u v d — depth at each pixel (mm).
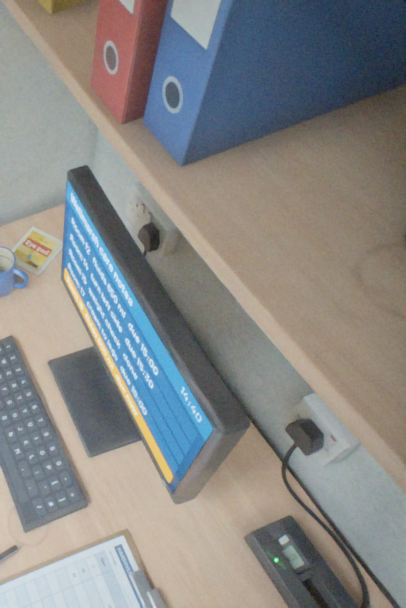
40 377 1200
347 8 494
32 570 996
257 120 558
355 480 952
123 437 1106
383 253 496
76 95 664
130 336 905
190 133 535
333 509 1035
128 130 603
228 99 519
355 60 548
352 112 594
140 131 601
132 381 963
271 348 1020
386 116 587
